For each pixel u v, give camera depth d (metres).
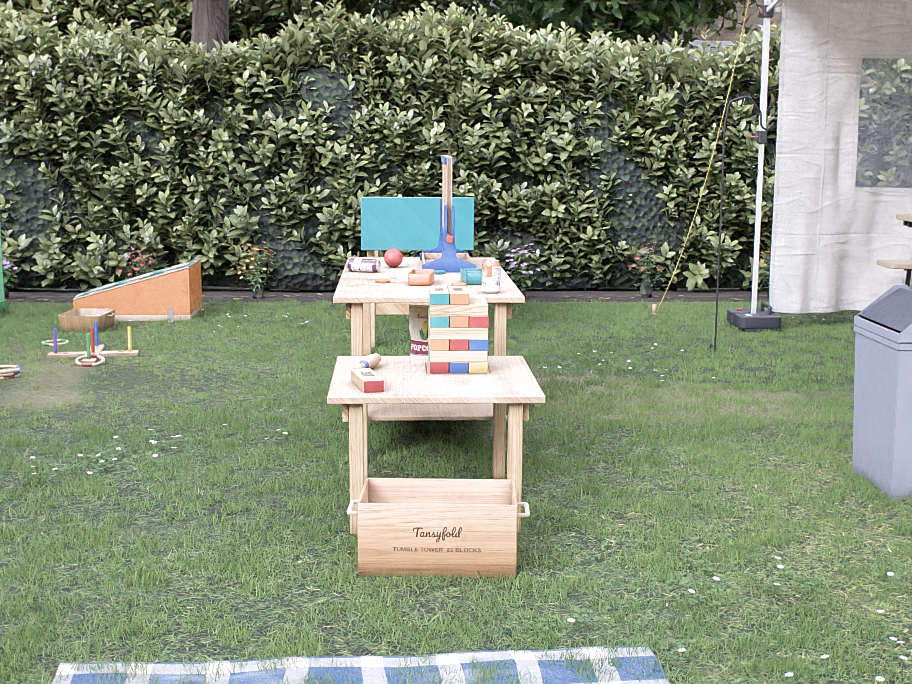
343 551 3.276
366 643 2.717
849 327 7.056
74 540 3.382
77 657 2.624
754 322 7.002
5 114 8.434
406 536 3.112
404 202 6.231
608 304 8.067
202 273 8.654
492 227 8.781
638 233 8.734
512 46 8.601
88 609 2.892
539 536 3.449
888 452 3.794
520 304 8.094
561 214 8.573
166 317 7.320
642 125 8.650
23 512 3.577
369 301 4.068
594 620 2.779
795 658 2.598
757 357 6.235
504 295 4.118
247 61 8.396
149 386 5.440
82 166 8.400
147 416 4.844
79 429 4.574
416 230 6.261
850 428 4.732
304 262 8.635
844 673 2.563
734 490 3.901
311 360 6.083
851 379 5.685
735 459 4.237
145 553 3.236
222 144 8.381
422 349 5.050
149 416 4.824
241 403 5.113
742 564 3.227
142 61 8.553
